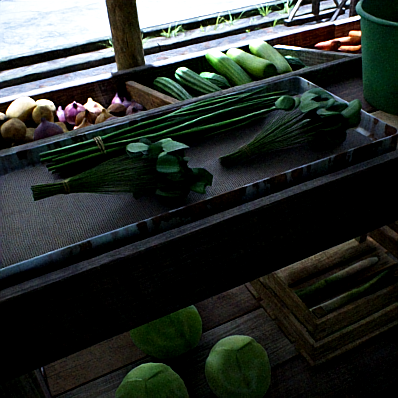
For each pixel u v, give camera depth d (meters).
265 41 1.420
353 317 1.165
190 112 0.730
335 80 0.910
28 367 0.538
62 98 1.244
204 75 1.312
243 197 0.598
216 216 0.563
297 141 0.658
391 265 1.470
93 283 0.517
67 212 0.601
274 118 0.764
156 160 0.580
